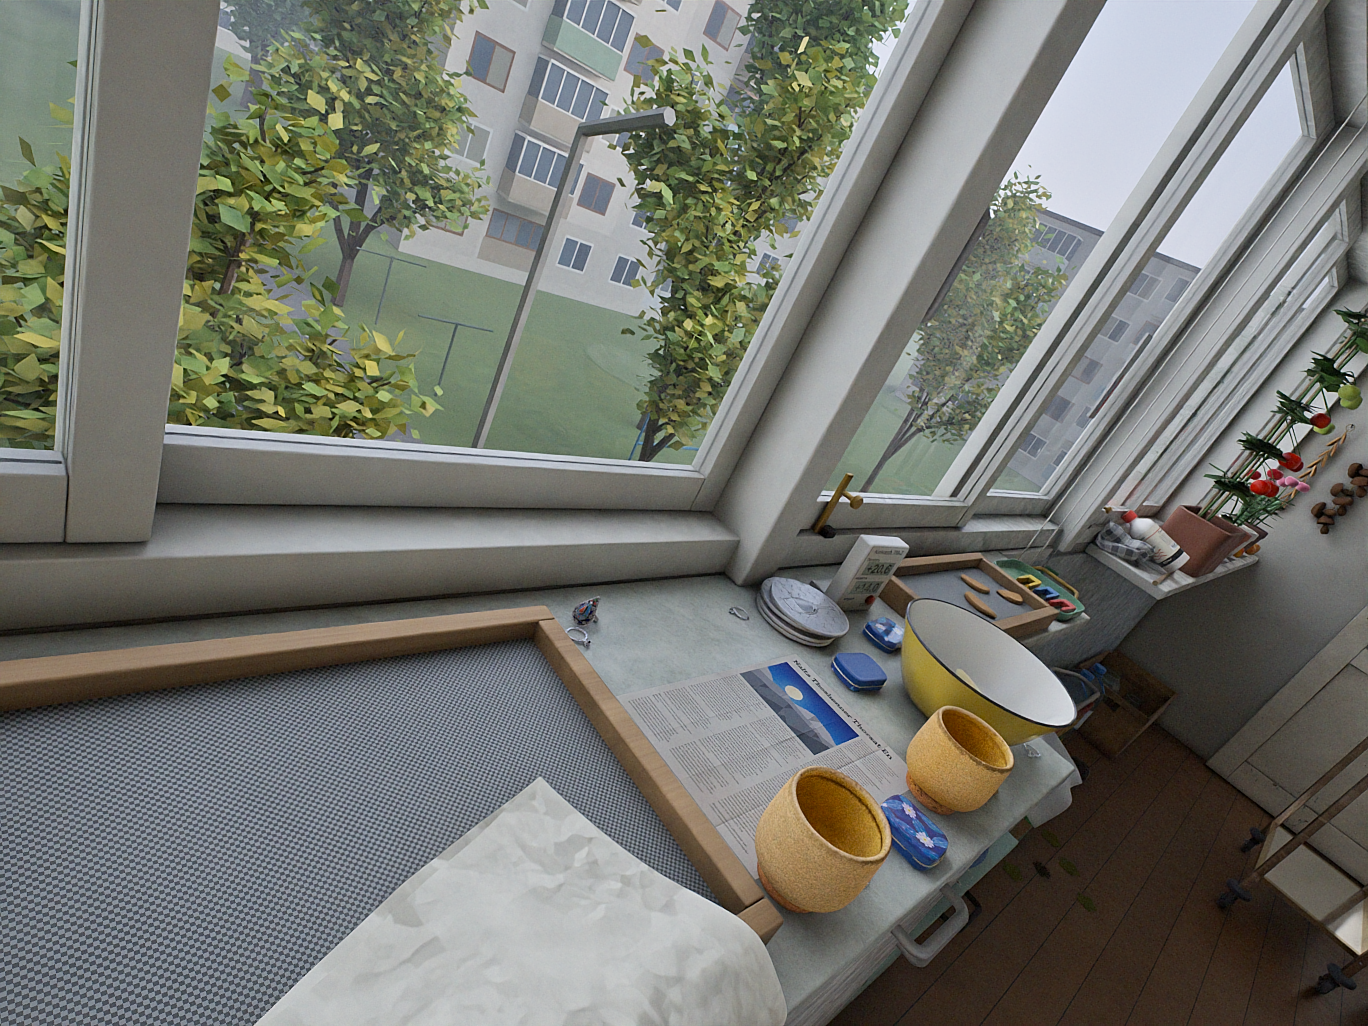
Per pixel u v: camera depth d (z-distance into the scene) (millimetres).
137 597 442
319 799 387
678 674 650
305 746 410
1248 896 2426
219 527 480
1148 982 2020
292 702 431
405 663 496
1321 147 1403
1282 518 3084
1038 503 1669
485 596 624
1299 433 3273
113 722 373
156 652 398
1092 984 1918
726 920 410
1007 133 649
